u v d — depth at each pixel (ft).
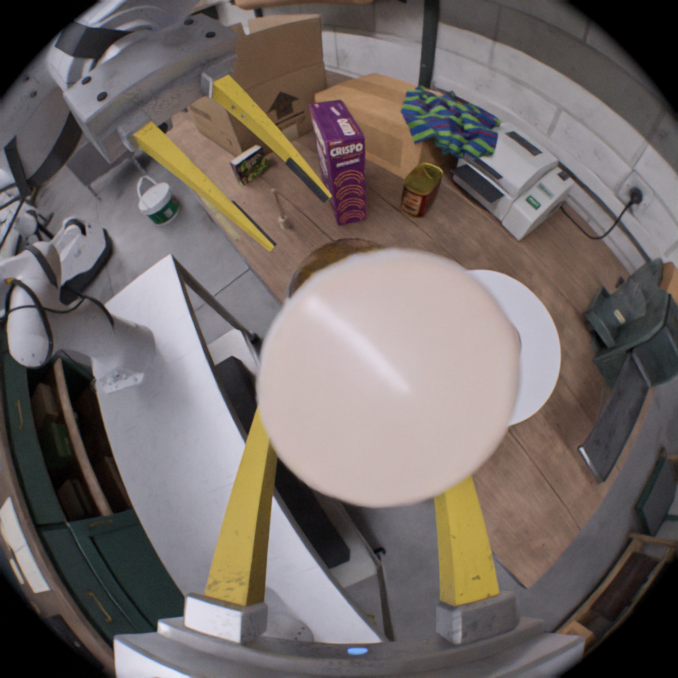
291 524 1.571
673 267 0.875
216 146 2.376
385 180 1.977
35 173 0.403
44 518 1.429
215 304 3.252
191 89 0.358
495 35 1.087
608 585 2.001
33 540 1.050
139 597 1.785
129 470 1.724
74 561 1.395
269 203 1.987
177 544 1.523
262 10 2.335
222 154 2.303
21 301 0.826
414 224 1.821
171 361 1.986
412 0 1.216
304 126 2.178
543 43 0.826
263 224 1.921
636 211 1.129
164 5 0.196
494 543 1.142
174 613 1.981
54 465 2.573
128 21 0.172
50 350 0.977
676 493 2.258
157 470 1.720
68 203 7.566
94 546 1.853
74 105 0.204
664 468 2.600
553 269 1.636
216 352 3.964
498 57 1.275
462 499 0.197
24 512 1.179
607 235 1.634
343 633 1.232
